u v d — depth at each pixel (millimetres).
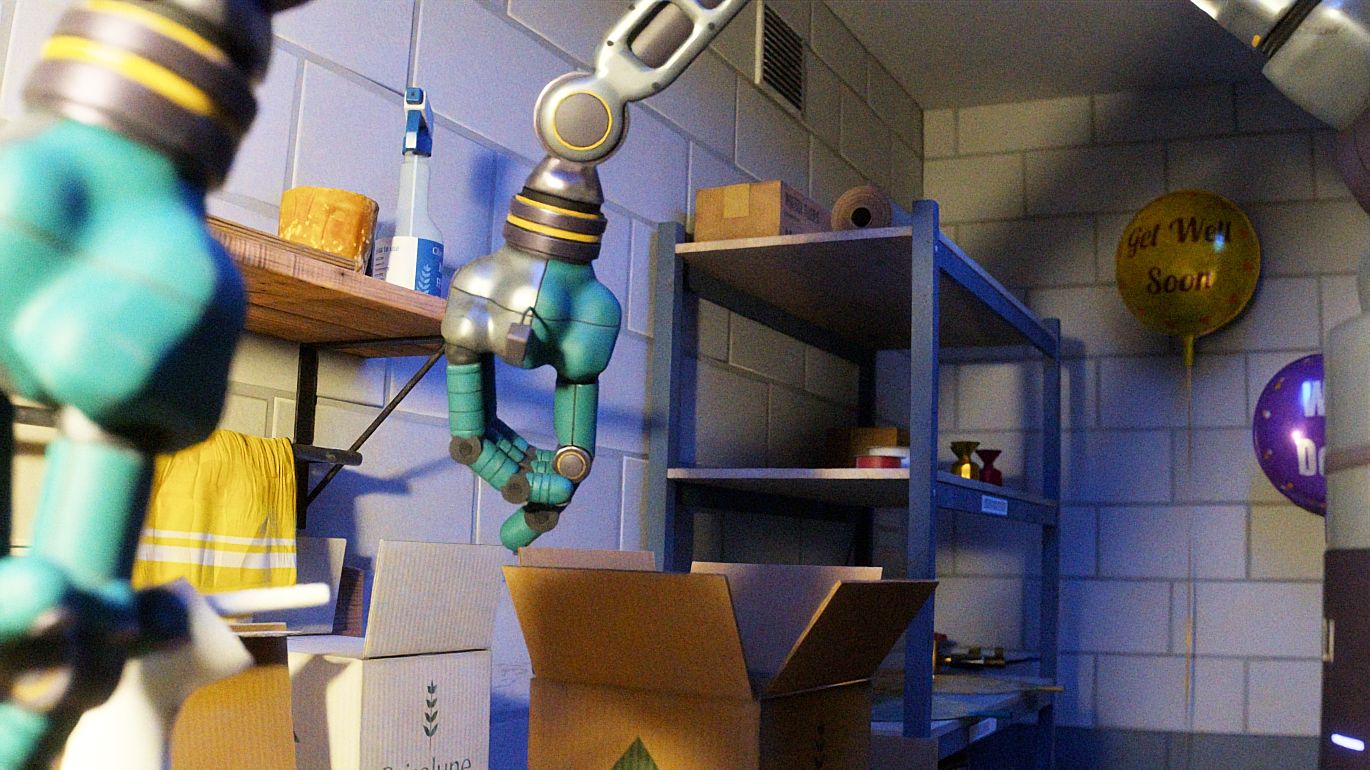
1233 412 3307
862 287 2438
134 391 394
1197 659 3269
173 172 431
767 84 2692
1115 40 3180
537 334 1056
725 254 2209
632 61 1035
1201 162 3419
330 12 1511
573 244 1065
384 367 1599
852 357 3065
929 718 1945
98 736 560
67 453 403
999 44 3258
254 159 1401
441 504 1697
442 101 1714
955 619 3568
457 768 1290
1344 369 712
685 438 2343
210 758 978
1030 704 2638
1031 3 2996
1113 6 2978
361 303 1204
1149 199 3472
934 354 2000
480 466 1092
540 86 1935
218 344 426
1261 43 951
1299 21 911
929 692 1946
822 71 3034
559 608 1037
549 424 1940
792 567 1255
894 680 2752
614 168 2133
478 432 1088
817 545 2925
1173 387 3385
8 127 414
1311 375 2958
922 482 1973
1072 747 3381
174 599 440
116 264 404
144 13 428
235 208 1373
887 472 2001
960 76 3499
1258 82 3371
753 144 2653
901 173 3578
